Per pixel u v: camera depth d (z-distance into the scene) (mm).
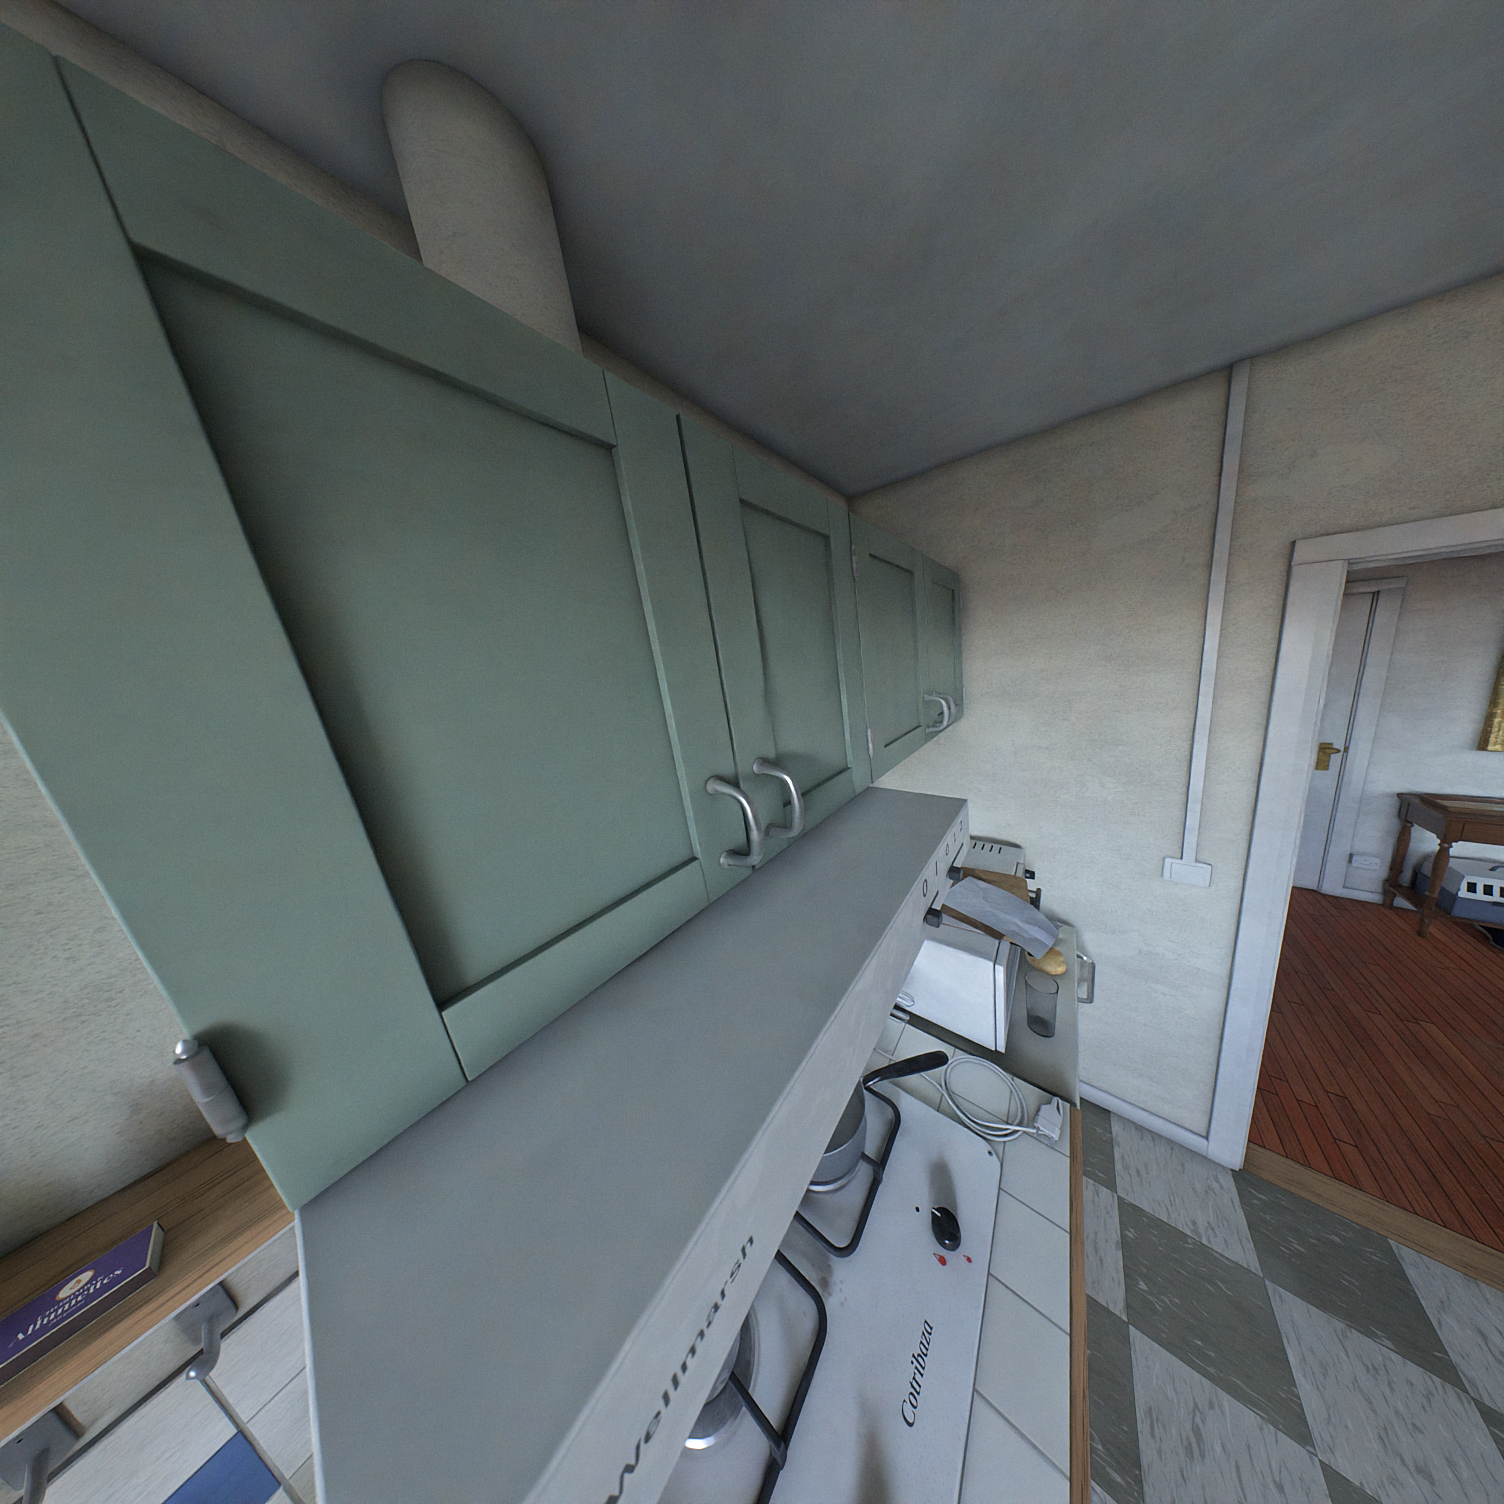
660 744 306
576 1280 137
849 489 1160
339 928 167
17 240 113
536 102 333
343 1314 133
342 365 169
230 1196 286
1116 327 629
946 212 443
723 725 350
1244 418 751
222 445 146
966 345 641
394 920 180
